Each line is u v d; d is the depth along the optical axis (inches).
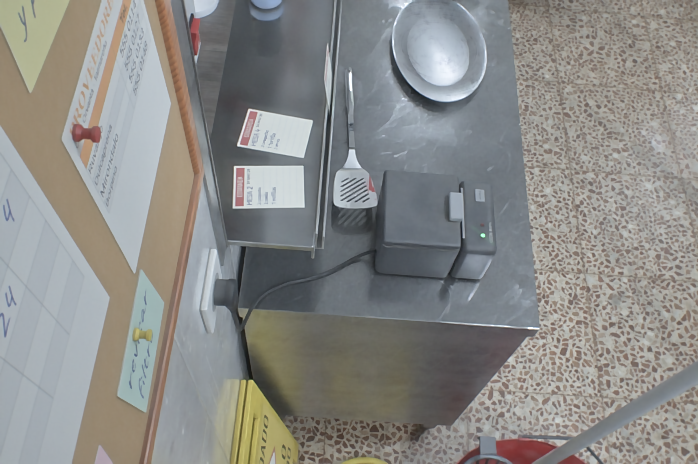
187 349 30.27
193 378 32.39
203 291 33.04
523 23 108.61
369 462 72.52
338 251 47.56
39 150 12.21
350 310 45.47
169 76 21.44
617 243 89.87
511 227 49.67
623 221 91.65
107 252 16.56
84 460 16.03
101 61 14.97
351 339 49.57
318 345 50.97
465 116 54.41
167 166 22.11
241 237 38.94
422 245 43.07
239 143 42.08
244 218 39.56
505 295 46.94
